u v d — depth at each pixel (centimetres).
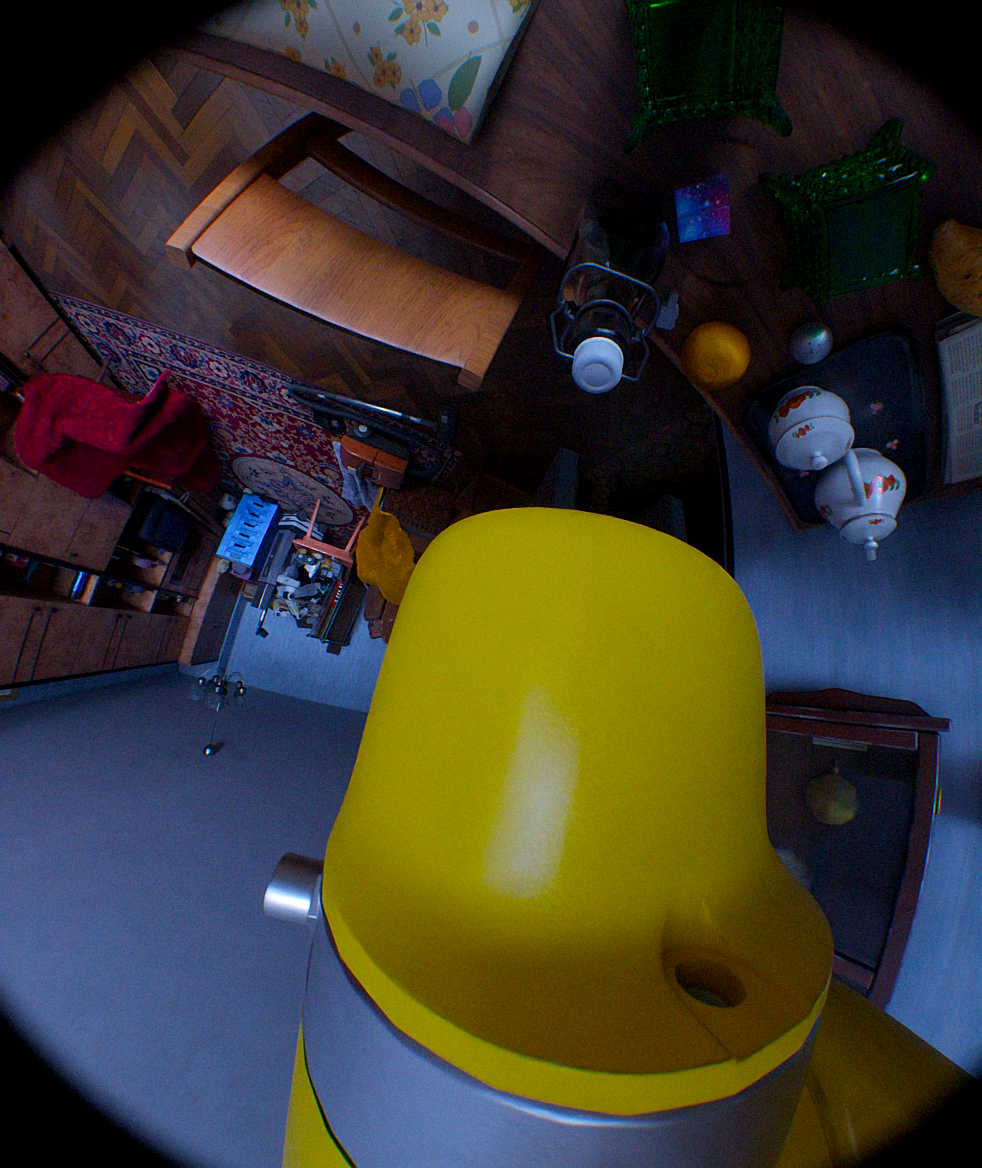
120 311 66.6
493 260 65.1
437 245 61.6
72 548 113.0
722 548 109.7
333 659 492.7
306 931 84.5
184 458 142.4
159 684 264.4
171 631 255.5
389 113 10.3
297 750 264.5
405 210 24.0
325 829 161.4
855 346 19.0
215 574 314.1
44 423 65.6
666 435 118.6
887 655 35.1
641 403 106.4
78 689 157.0
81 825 69.1
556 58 7.0
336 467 195.0
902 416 22.5
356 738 362.2
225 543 244.0
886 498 26.3
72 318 61.1
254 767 199.9
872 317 16.0
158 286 61.5
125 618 178.6
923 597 31.8
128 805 97.1
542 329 85.5
